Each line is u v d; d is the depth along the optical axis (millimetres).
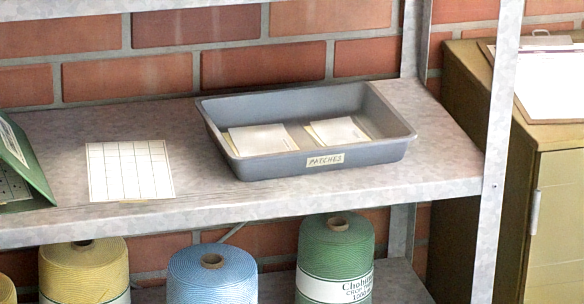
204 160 2309
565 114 2345
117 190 2212
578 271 2402
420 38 2586
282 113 2435
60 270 2369
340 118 2427
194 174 2268
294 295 2646
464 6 2597
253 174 2240
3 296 2283
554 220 2343
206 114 2338
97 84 2469
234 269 2373
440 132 2422
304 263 2498
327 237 2472
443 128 2436
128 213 2156
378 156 2299
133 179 2244
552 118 2332
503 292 2466
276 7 2499
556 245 2366
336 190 2237
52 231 2126
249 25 2499
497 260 2478
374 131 2413
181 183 2241
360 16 2550
